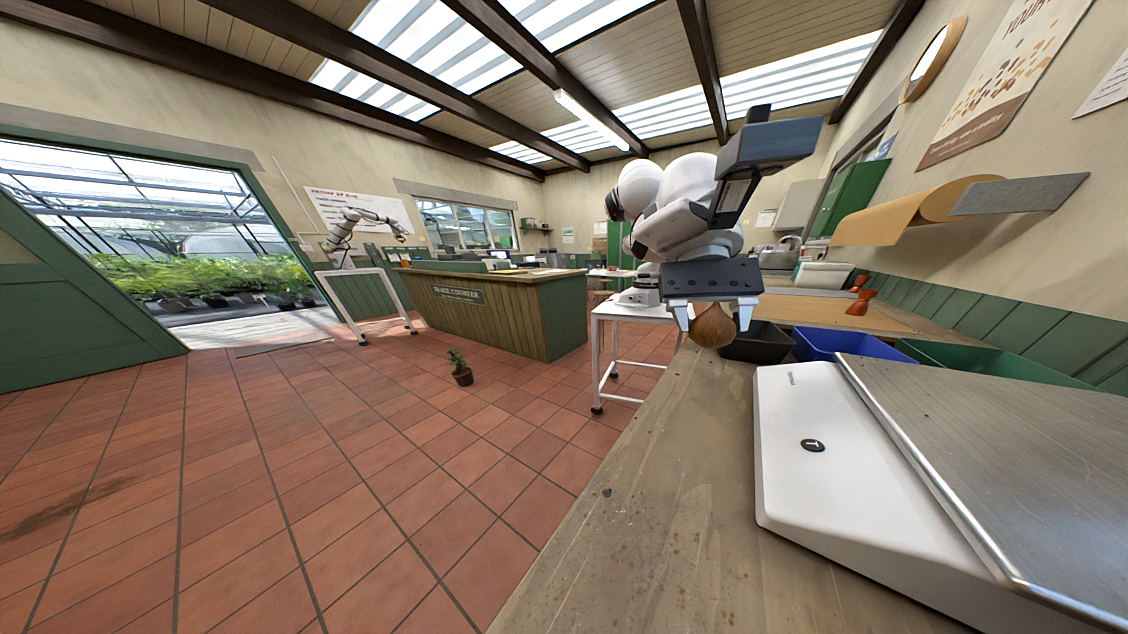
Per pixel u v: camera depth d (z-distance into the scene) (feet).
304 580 2.164
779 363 1.604
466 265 5.922
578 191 15.392
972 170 2.229
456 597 2.046
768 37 5.680
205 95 6.362
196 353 7.103
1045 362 1.328
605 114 8.700
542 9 5.108
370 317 10.567
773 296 3.241
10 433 4.000
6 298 5.022
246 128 6.968
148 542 2.464
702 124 9.885
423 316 8.962
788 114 8.980
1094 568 0.377
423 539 2.460
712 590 0.548
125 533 2.546
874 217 2.570
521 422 4.103
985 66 2.452
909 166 3.301
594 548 0.628
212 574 2.212
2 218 4.885
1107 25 1.540
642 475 0.827
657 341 7.566
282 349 7.316
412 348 7.266
